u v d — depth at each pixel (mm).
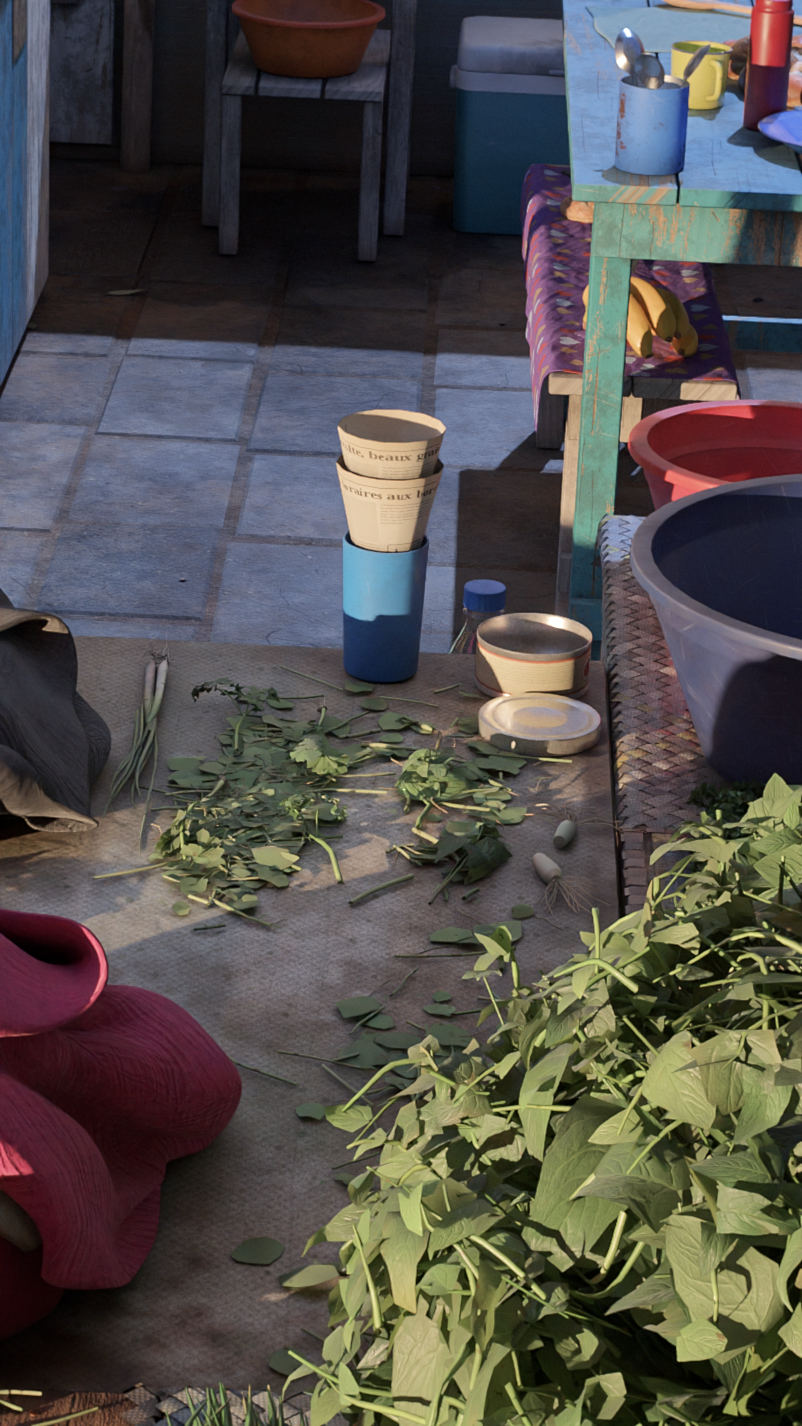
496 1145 1434
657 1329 1286
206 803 2532
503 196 6931
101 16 7217
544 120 6871
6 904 2379
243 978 2296
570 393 4687
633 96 4452
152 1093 1954
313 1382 1877
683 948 1464
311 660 2797
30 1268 1889
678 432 3045
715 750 2596
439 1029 2231
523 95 6853
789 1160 1302
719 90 4773
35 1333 1908
